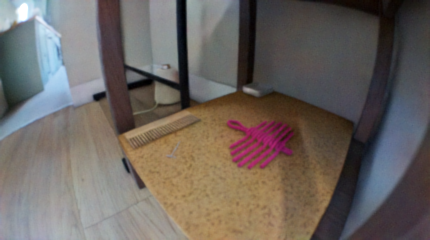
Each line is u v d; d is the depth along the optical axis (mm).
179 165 213
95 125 610
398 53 171
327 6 275
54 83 1498
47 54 1428
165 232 274
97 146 492
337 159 210
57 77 1861
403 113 130
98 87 844
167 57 883
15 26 655
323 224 146
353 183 188
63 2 486
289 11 356
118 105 260
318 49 345
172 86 453
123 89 257
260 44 467
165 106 750
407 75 124
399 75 165
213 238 131
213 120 312
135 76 986
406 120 115
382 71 197
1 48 603
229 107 360
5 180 259
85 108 763
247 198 169
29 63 1006
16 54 820
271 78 485
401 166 97
